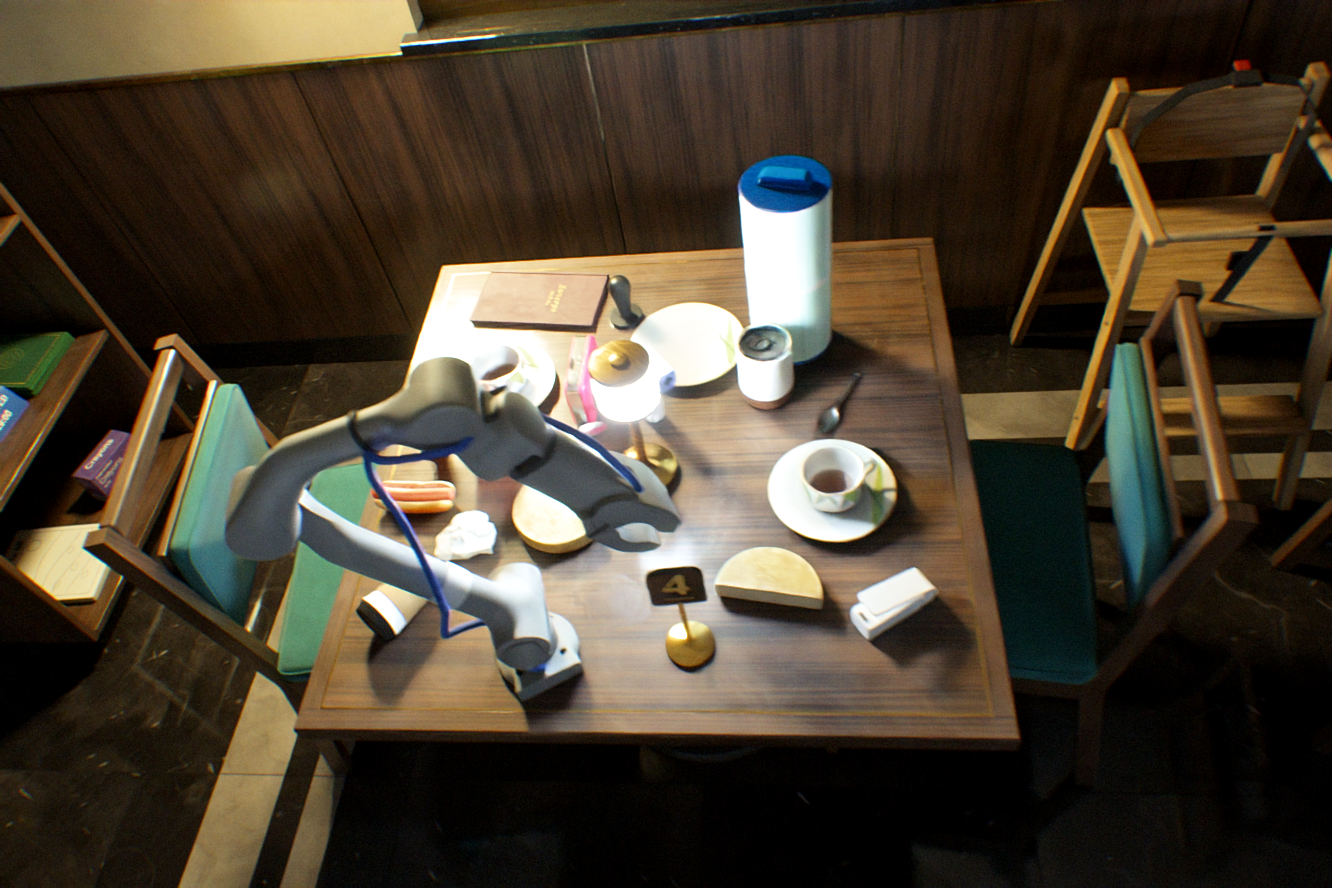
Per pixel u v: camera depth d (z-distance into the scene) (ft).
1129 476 4.267
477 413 2.811
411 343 8.808
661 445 4.752
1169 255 6.278
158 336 8.973
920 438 4.570
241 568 5.147
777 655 3.953
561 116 6.862
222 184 7.539
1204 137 6.064
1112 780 5.787
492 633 3.730
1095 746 5.349
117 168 7.485
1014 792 5.817
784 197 4.211
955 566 4.108
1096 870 5.487
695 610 4.136
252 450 5.419
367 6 6.365
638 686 3.945
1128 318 5.975
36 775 6.747
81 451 8.359
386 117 6.965
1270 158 6.412
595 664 4.035
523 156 7.148
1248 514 3.631
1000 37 6.193
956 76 6.422
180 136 7.213
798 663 3.918
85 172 7.536
